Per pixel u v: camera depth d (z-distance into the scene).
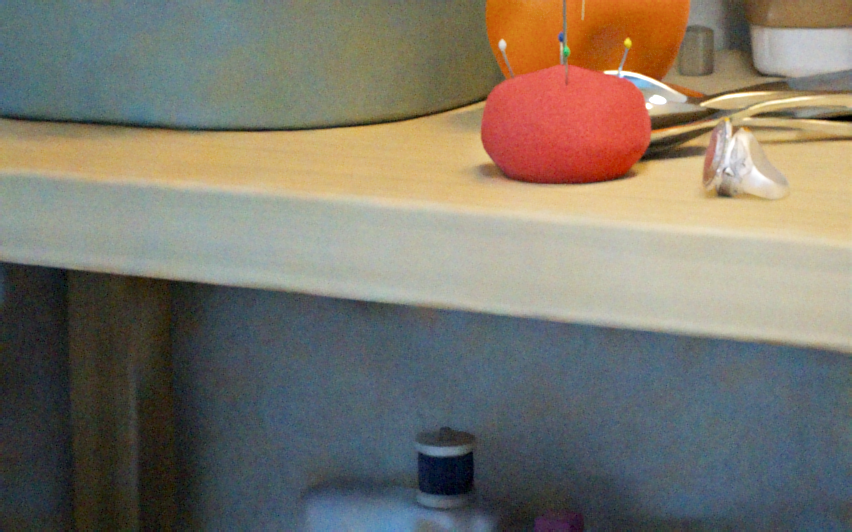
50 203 0.759
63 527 1.224
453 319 1.147
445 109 0.862
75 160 0.774
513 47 0.806
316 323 1.187
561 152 0.702
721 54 1.013
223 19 0.813
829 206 0.666
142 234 0.742
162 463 1.193
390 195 0.698
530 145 0.704
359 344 1.176
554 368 1.122
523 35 0.801
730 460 1.082
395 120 0.842
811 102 0.771
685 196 0.686
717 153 0.682
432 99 0.849
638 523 1.110
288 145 0.795
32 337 1.194
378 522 1.056
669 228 0.651
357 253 0.703
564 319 0.672
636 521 1.110
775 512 1.074
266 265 0.720
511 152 0.709
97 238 0.751
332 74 0.820
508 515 1.049
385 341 1.168
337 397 1.186
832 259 0.628
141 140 0.813
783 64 0.929
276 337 1.200
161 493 1.194
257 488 1.218
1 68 0.861
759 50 0.938
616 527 1.116
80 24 0.839
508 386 1.136
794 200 0.677
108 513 1.185
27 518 1.198
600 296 0.664
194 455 1.235
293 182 0.724
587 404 1.116
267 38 0.813
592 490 1.120
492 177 0.725
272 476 1.212
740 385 1.075
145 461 1.181
